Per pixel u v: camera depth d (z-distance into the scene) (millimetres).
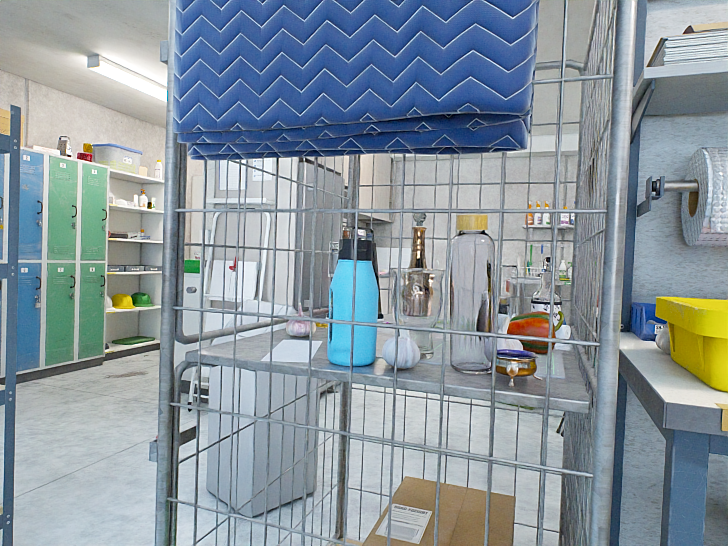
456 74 539
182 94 684
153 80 4106
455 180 5948
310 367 709
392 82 577
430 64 554
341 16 606
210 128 671
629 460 1295
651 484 1278
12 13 3013
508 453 2777
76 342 4230
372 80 589
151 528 1894
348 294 733
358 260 745
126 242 5237
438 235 6028
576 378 718
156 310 5354
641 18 1230
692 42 973
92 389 3726
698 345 697
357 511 2079
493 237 5801
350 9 602
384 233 6268
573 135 5263
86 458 2501
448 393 655
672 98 1098
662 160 1261
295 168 3247
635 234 1284
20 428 2877
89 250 4310
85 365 4353
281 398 2052
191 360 800
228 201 3283
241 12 655
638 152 1236
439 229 6023
